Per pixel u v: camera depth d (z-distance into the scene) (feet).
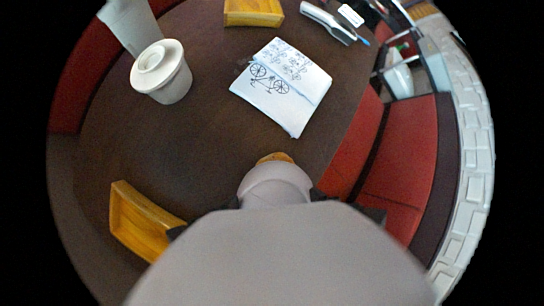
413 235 0.870
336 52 1.074
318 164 1.048
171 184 0.780
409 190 1.214
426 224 0.778
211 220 0.231
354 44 1.158
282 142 0.963
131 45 0.373
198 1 0.661
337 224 0.165
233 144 0.880
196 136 0.815
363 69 1.186
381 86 3.907
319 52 1.019
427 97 1.304
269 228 0.178
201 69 0.786
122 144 0.645
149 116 0.708
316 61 1.012
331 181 2.194
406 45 1.693
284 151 0.970
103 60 0.597
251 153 0.913
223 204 0.390
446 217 0.524
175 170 0.786
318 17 0.869
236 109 0.872
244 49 0.852
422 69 2.101
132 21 0.203
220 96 0.839
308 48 0.989
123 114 0.628
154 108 0.715
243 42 0.845
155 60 0.440
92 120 0.483
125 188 0.589
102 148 0.565
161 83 0.476
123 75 0.574
